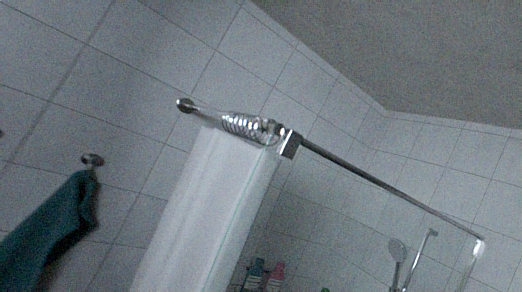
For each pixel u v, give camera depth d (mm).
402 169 1603
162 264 565
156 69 952
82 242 928
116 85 895
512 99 1119
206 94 1081
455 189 1407
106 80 877
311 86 1406
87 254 943
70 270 925
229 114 667
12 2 738
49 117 821
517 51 841
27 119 796
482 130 1433
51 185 853
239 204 522
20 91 779
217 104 1119
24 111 790
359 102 1642
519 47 821
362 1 872
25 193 825
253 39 1150
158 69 956
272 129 550
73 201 842
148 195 1024
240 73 1151
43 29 780
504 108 1213
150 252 597
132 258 1031
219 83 1104
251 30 1134
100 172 917
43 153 829
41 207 824
